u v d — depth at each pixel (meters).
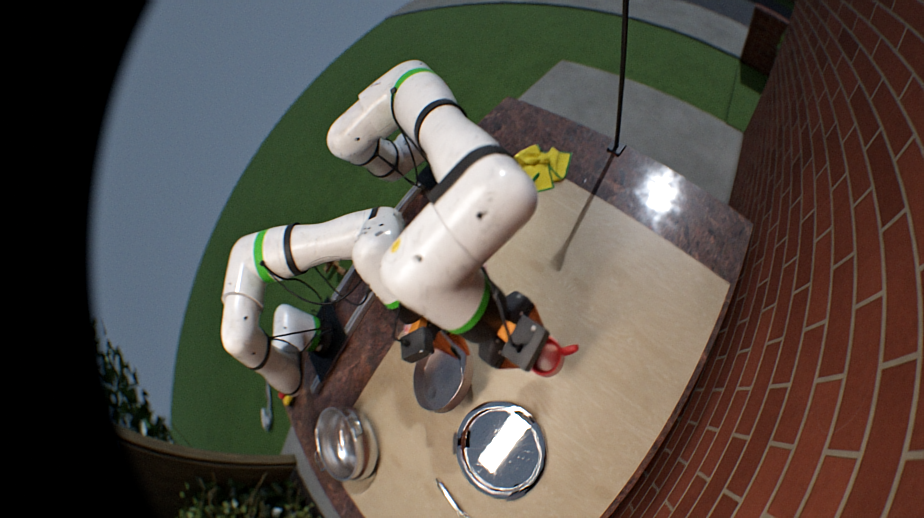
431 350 0.466
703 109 2.137
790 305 0.461
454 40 3.482
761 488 0.252
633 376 0.698
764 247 0.758
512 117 1.189
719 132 1.939
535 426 0.662
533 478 0.602
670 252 0.827
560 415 0.682
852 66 0.284
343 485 0.609
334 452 0.628
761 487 0.254
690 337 0.713
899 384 0.090
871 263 0.214
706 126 1.979
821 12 0.434
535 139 1.104
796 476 0.197
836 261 0.325
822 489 0.135
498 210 0.294
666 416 0.637
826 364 0.260
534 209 0.326
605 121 2.105
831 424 0.187
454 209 0.286
